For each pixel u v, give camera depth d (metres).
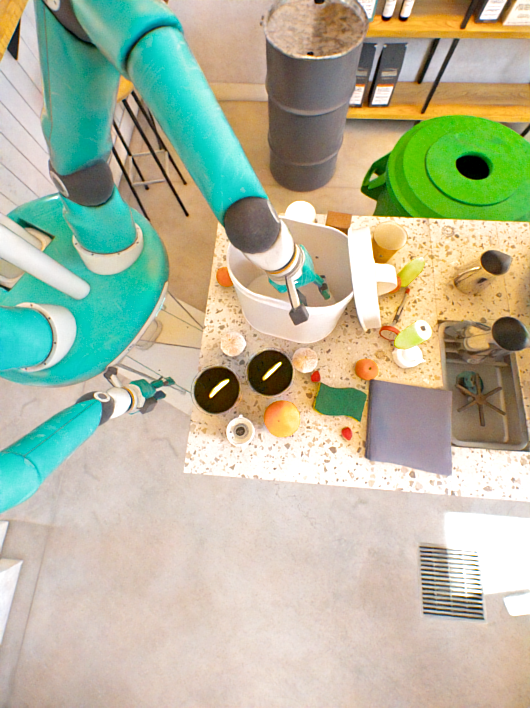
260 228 0.333
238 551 1.349
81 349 0.635
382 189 1.137
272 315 0.543
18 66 1.205
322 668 1.224
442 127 1.046
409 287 0.710
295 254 0.408
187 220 1.848
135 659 1.252
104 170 0.541
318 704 1.193
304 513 1.382
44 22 0.293
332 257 0.588
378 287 0.609
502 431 0.655
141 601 1.308
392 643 1.239
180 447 1.480
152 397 0.683
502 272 0.626
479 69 1.837
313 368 0.637
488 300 0.695
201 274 1.742
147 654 1.256
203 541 1.364
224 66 1.921
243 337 0.665
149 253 0.695
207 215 1.853
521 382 0.641
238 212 0.330
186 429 1.503
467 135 1.021
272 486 1.418
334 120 1.460
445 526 1.350
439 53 1.773
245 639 1.259
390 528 1.354
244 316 0.703
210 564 1.338
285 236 0.371
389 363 0.662
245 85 2.008
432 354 0.664
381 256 0.674
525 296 0.695
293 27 1.247
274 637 1.258
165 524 1.388
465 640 1.234
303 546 1.346
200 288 1.717
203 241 1.803
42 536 1.391
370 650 1.235
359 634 1.251
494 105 1.843
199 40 1.794
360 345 0.675
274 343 0.683
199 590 1.312
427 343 0.671
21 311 0.564
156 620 1.287
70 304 0.663
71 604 1.313
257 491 1.414
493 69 1.832
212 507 1.402
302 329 0.577
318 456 0.613
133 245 0.669
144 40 0.258
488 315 0.685
